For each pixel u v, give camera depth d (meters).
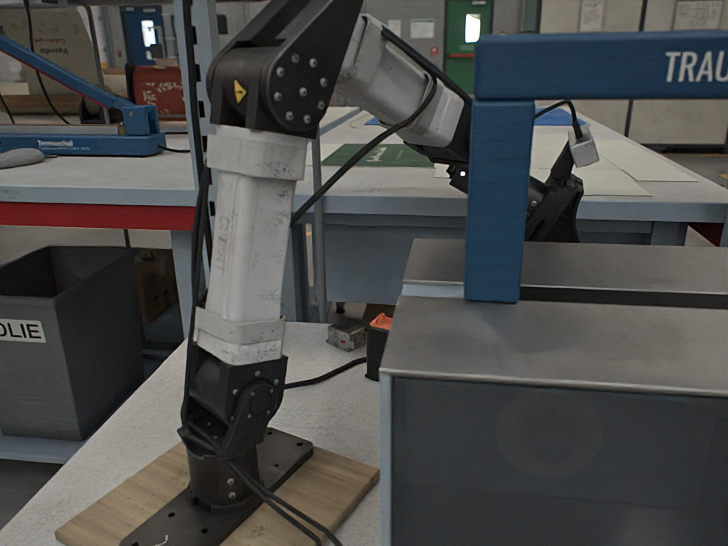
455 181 0.711
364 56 0.515
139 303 2.039
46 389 1.516
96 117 2.002
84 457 0.651
